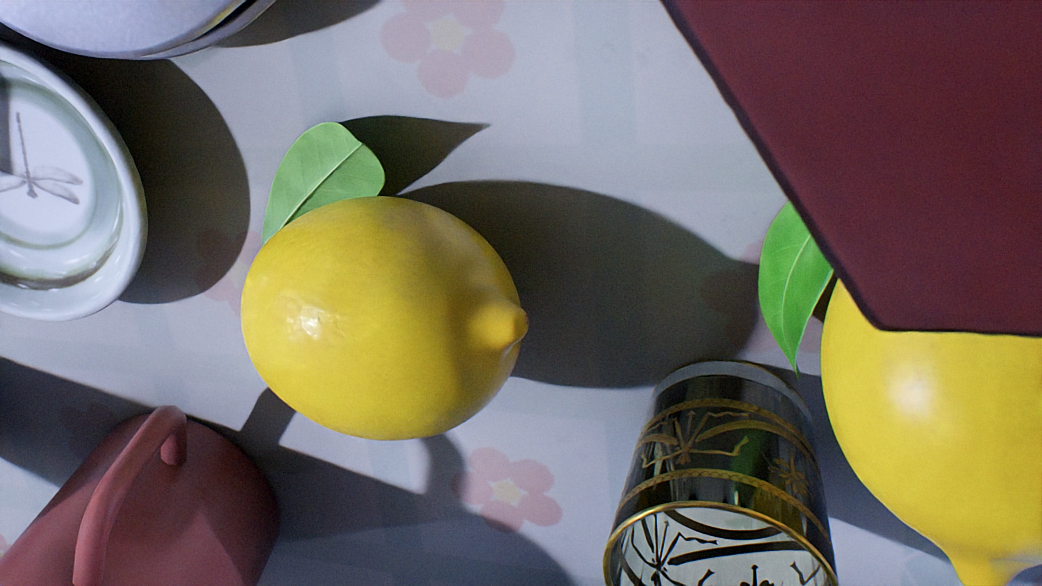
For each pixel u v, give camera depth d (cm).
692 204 27.0
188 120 31.8
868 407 21.5
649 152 26.8
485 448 33.2
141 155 33.1
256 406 36.2
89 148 32.5
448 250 25.8
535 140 27.8
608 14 25.6
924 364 20.6
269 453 37.0
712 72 9.8
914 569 29.4
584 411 31.2
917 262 9.6
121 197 32.6
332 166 30.1
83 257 34.5
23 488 43.5
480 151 28.6
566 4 25.8
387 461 35.1
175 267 34.7
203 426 37.3
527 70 27.0
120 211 32.9
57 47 28.4
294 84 29.8
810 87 9.1
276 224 31.9
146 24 27.0
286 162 31.0
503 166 28.5
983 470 20.0
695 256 27.6
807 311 24.3
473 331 25.1
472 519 34.8
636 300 28.8
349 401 25.9
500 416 32.4
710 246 27.3
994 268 9.0
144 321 36.4
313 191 30.9
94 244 34.2
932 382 20.5
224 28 27.7
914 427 20.7
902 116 8.7
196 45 28.3
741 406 26.6
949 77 8.1
